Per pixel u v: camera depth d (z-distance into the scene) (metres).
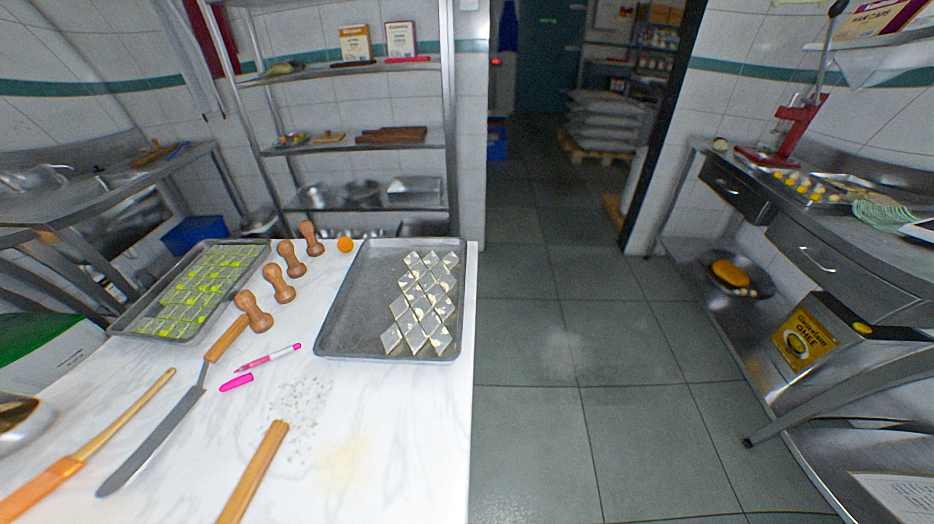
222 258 0.639
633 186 2.040
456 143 1.565
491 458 1.085
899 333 0.803
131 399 0.388
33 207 1.063
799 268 1.331
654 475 0.999
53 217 0.892
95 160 1.326
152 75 1.331
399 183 1.720
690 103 1.360
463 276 0.572
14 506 0.288
